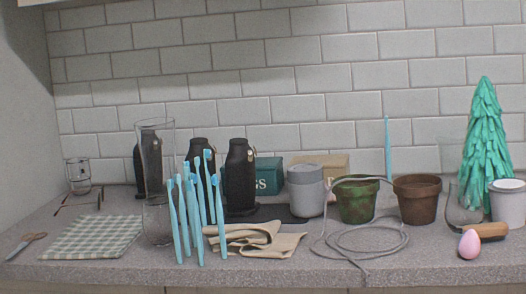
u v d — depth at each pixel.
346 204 1.565
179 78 1.977
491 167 1.524
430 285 1.313
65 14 2.006
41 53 2.014
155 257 1.493
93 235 1.648
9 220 1.819
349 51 1.856
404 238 1.454
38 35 1.998
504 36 1.756
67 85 2.058
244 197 1.699
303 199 1.626
